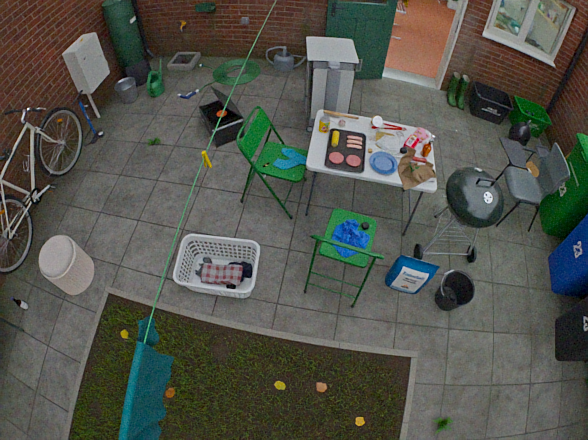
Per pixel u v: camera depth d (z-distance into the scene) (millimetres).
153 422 909
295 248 2683
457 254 2642
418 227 2781
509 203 2926
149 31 3860
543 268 2539
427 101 3693
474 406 1968
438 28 4933
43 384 1995
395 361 2201
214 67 4005
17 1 1737
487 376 2082
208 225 2789
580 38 2326
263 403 2064
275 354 2248
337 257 2147
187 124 3431
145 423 753
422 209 2876
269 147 2631
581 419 1697
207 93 3707
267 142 2660
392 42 4456
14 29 1869
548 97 3268
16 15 1812
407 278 2276
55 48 2526
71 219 2819
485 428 1859
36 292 2417
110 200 2928
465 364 2153
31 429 1759
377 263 2612
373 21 3154
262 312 2414
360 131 2359
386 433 1885
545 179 2414
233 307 2431
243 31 3747
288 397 2087
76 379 2057
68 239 2284
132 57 3490
